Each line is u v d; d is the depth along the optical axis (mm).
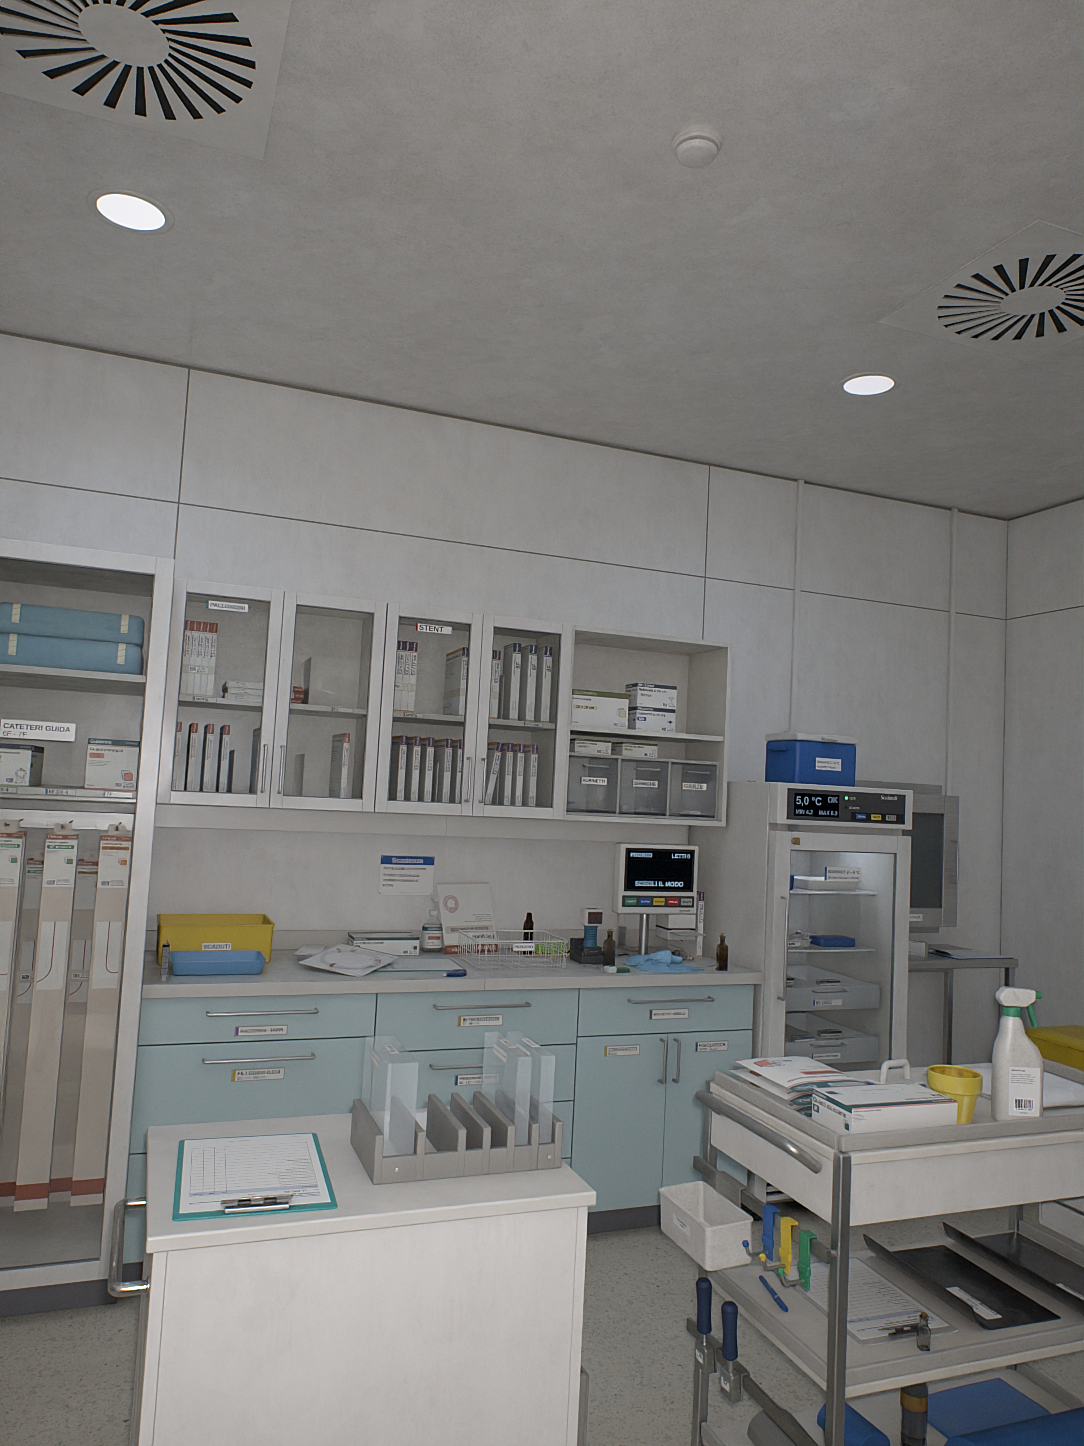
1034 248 2634
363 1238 1465
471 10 1936
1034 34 1924
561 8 1920
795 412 3838
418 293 3060
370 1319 1463
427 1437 1484
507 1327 1536
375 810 3468
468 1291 1517
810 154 2313
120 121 2308
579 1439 1600
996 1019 4891
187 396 3681
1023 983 4776
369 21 1977
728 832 4003
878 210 2516
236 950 3358
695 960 3921
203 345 3508
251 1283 1407
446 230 2706
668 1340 2851
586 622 4210
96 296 3185
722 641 4442
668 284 2930
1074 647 4649
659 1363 2733
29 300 3236
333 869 3784
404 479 3958
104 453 3568
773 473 4560
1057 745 4696
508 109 2212
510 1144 1651
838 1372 1770
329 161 2430
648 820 3867
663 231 2658
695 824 3940
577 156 2363
